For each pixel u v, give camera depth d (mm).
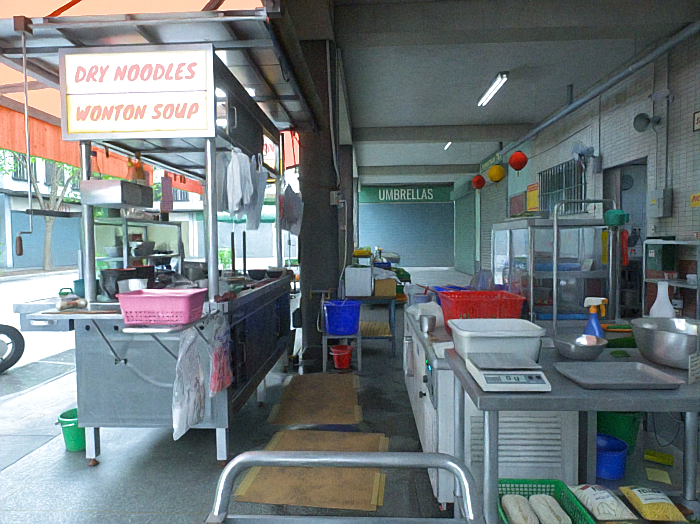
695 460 1520
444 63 5512
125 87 2129
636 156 5342
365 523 634
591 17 4012
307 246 4189
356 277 4234
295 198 3761
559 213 7457
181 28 2079
